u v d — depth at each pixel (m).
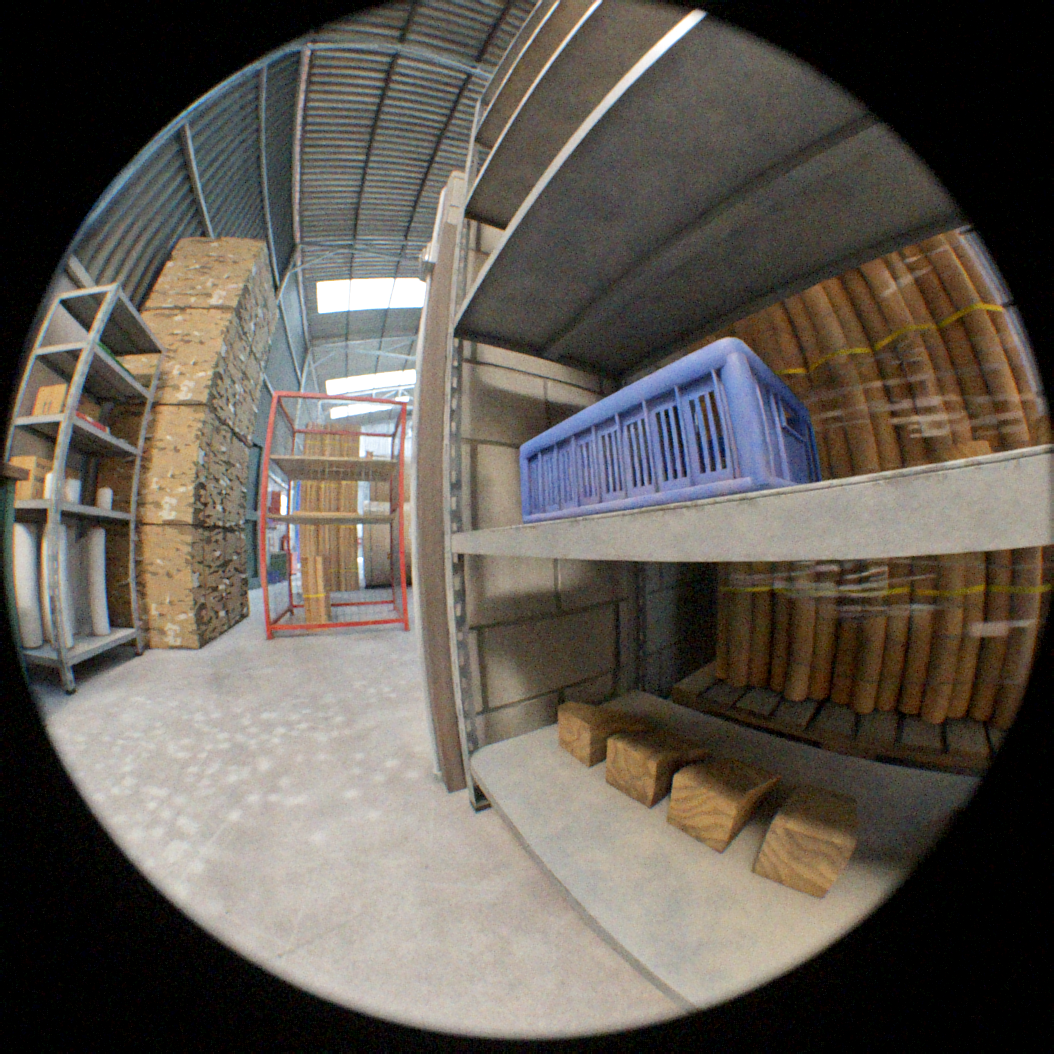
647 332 0.642
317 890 0.228
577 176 0.278
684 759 0.391
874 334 0.402
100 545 0.682
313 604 1.784
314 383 8.242
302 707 0.836
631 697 0.725
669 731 0.546
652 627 0.901
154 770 0.305
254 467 3.371
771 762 0.365
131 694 0.523
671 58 0.102
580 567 0.781
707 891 0.175
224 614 1.488
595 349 0.724
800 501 0.105
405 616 1.946
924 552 0.060
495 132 0.672
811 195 0.215
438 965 0.149
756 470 0.211
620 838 0.293
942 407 0.289
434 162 3.071
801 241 0.303
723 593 0.790
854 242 0.257
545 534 0.280
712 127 0.173
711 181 0.252
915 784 0.158
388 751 0.682
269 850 0.271
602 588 0.811
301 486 3.450
